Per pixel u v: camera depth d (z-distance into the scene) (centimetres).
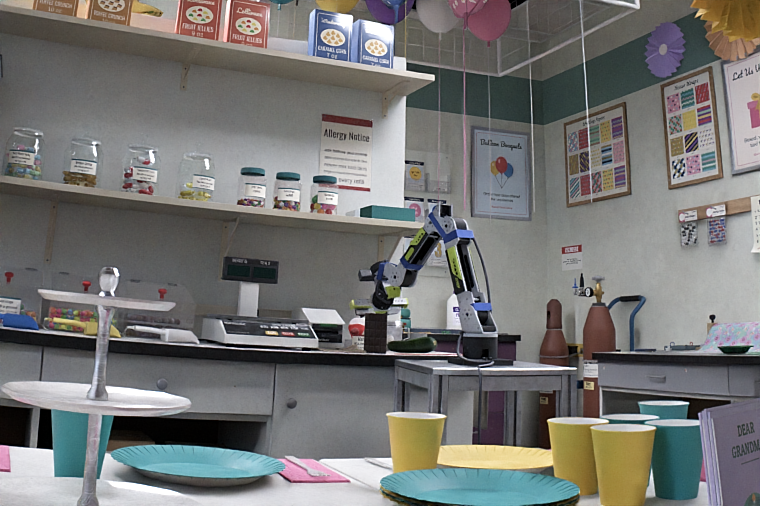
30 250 259.6
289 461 110.4
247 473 100.8
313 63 291.1
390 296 237.2
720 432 62.3
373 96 320.4
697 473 86.2
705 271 383.3
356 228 283.5
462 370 186.3
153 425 253.9
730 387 289.0
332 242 294.6
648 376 329.6
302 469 104.8
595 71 504.7
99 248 267.3
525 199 523.0
